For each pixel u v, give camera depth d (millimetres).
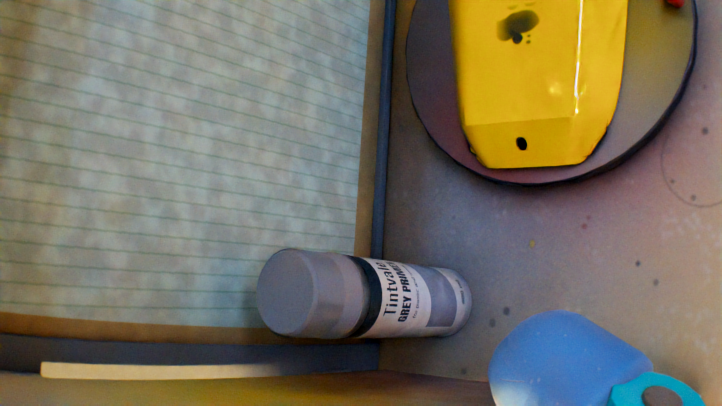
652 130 470
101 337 417
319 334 455
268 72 555
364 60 660
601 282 511
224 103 515
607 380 69
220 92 512
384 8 692
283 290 450
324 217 603
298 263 445
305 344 565
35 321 377
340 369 595
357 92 649
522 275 559
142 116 453
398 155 667
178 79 480
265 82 551
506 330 560
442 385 522
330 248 608
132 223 444
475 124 536
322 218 601
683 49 458
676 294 467
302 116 586
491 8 542
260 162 544
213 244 501
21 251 373
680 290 466
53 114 395
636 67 484
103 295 421
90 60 418
